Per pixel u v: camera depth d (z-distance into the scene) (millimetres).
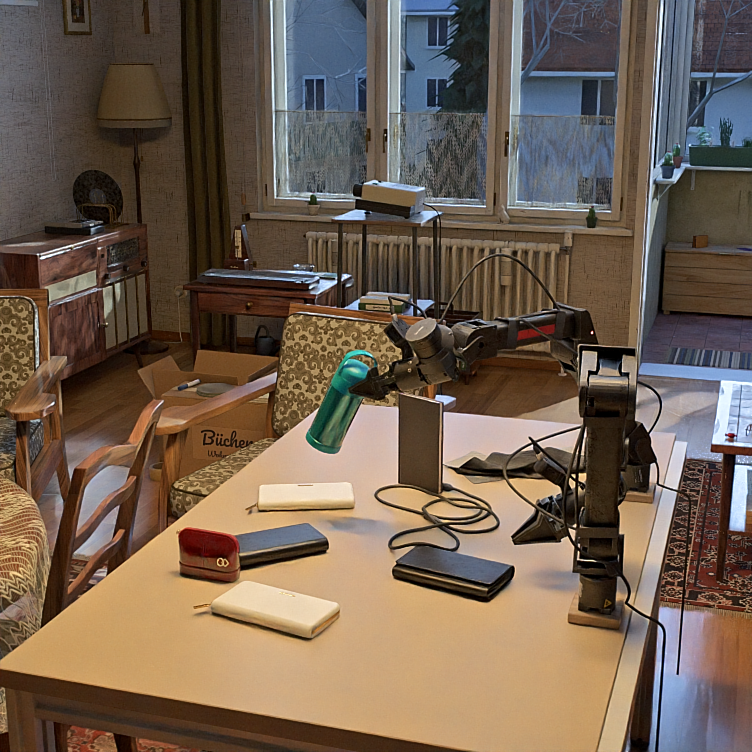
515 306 6532
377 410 3094
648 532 2321
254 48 6738
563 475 2065
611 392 1836
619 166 6342
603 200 6422
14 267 5631
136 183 6864
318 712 1692
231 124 6891
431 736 1634
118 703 1760
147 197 7167
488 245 6506
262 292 5280
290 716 1682
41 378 4278
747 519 4032
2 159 6048
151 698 1739
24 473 3951
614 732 1650
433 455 2496
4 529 2410
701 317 7990
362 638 1904
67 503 2134
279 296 5283
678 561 4190
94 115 6842
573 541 1840
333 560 2192
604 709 1701
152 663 1825
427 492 2511
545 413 5896
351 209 6881
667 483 2590
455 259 6563
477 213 6635
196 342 5466
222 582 2101
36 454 4317
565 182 6458
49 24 6345
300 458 2733
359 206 5202
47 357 4528
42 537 2441
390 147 6700
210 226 6925
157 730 1765
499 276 6582
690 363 6807
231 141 6917
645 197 6286
